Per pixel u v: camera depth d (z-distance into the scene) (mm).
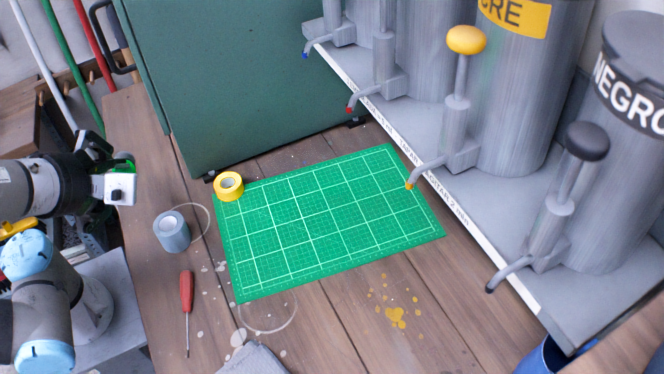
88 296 714
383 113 565
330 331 677
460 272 727
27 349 516
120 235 1917
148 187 892
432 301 697
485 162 482
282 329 683
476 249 753
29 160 441
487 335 652
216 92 772
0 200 379
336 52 659
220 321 696
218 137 839
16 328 519
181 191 879
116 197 490
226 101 794
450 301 695
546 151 477
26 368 527
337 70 651
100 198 509
